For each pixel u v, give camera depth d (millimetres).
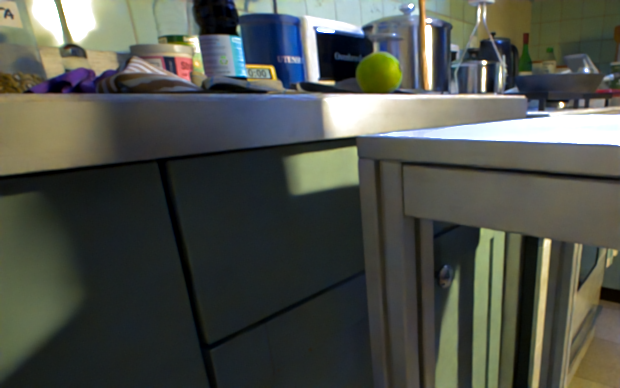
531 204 246
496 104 659
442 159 269
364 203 320
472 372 865
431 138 271
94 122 234
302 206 408
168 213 305
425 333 359
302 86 580
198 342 341
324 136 377
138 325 300
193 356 340
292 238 404
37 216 244
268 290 391
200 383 349
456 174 269
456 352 782
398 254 315
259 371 398
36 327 252
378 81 498
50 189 246
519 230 255
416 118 488
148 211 293
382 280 338
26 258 243
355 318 505
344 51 1096
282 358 420
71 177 254
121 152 248
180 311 324
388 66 492
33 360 254
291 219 399
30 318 249
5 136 205
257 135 321
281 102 333
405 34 968
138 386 308
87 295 271
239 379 381
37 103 213
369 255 334
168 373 325
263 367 401
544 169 233
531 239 861
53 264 254
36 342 253
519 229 255
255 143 320
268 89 358
